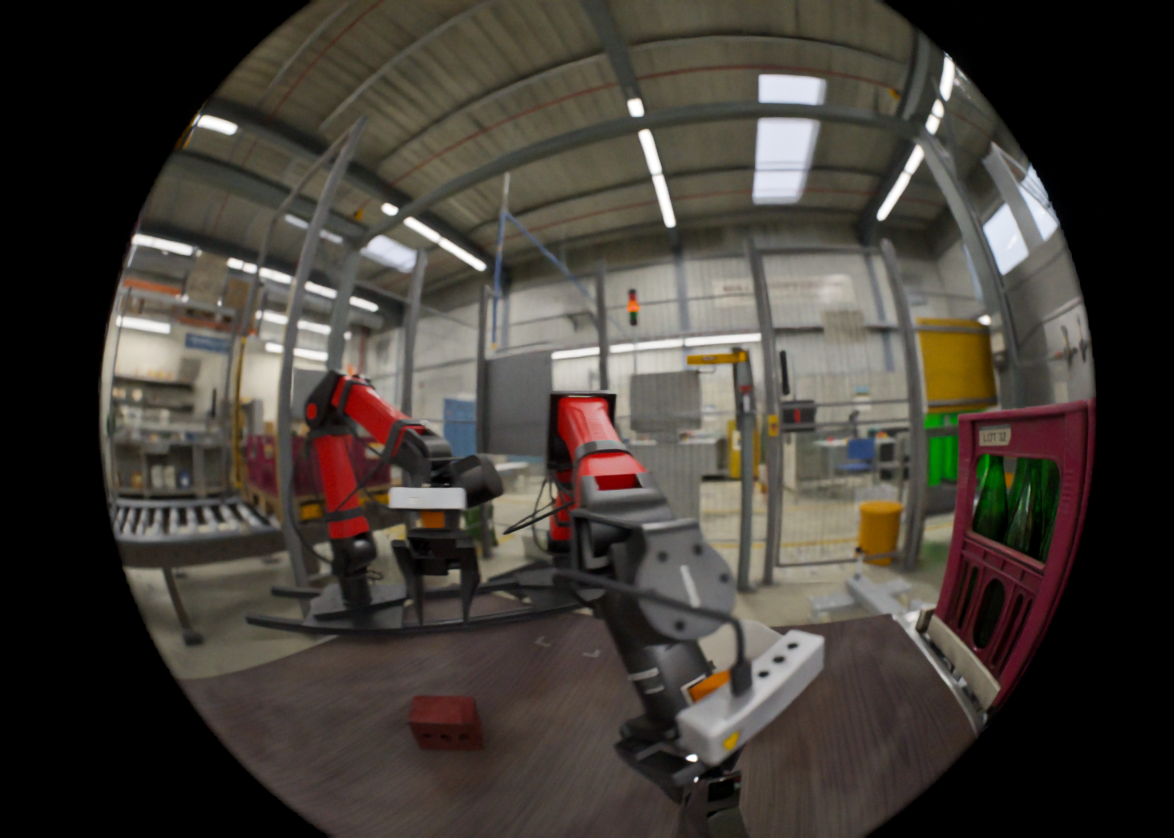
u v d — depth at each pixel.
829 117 1.450
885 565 1.574
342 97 2.238
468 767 0.199
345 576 0.442
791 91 2.770
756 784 0.159
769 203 5.456
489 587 0.657
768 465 1.824
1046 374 0.642
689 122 1.860
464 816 0.127
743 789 0.157
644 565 0.159
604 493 0.263
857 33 1.071
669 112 1.842
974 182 2.167
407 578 0.347
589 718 0.301
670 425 2.159
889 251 1.541
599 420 0.385
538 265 8.077
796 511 3.354
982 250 0.991
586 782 0.196
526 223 6.541
